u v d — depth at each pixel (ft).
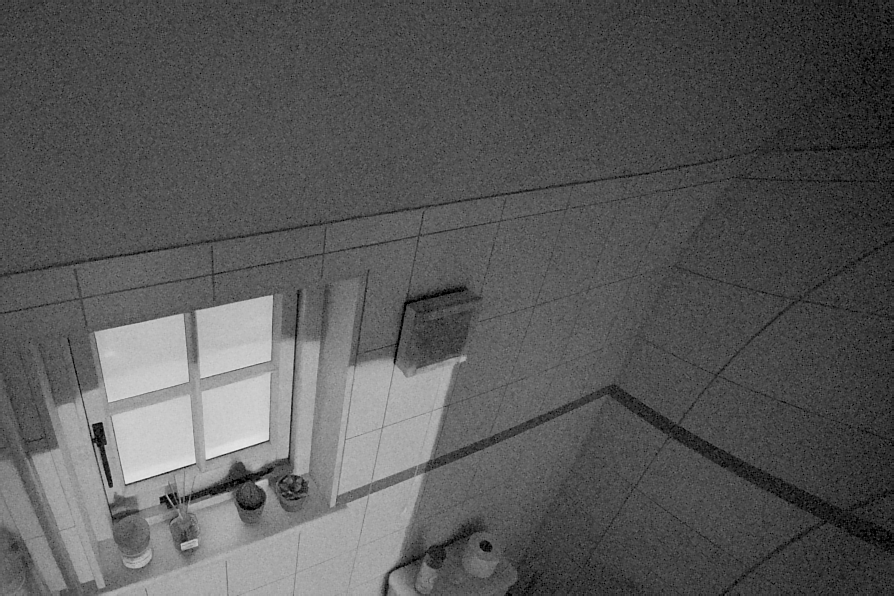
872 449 4.072
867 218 3.800
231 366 3.779
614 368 5.109
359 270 2.984
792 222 3.960
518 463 5.256
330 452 3.950
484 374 4.084
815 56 3.612
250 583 4.289
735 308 4.243
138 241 2.362
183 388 3.639
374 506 4.444
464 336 3.433
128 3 1.868
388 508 4.567
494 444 4.786
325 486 4.181
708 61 3.296
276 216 2.590
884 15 3.595
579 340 4.477
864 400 4.005
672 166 3.762
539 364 4.378
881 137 3.756
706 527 4.872
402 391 3.750
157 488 3.990
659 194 3.864
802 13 3.352
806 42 3.509
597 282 4.123
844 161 3.815
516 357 4.158
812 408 4.144
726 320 4.301
